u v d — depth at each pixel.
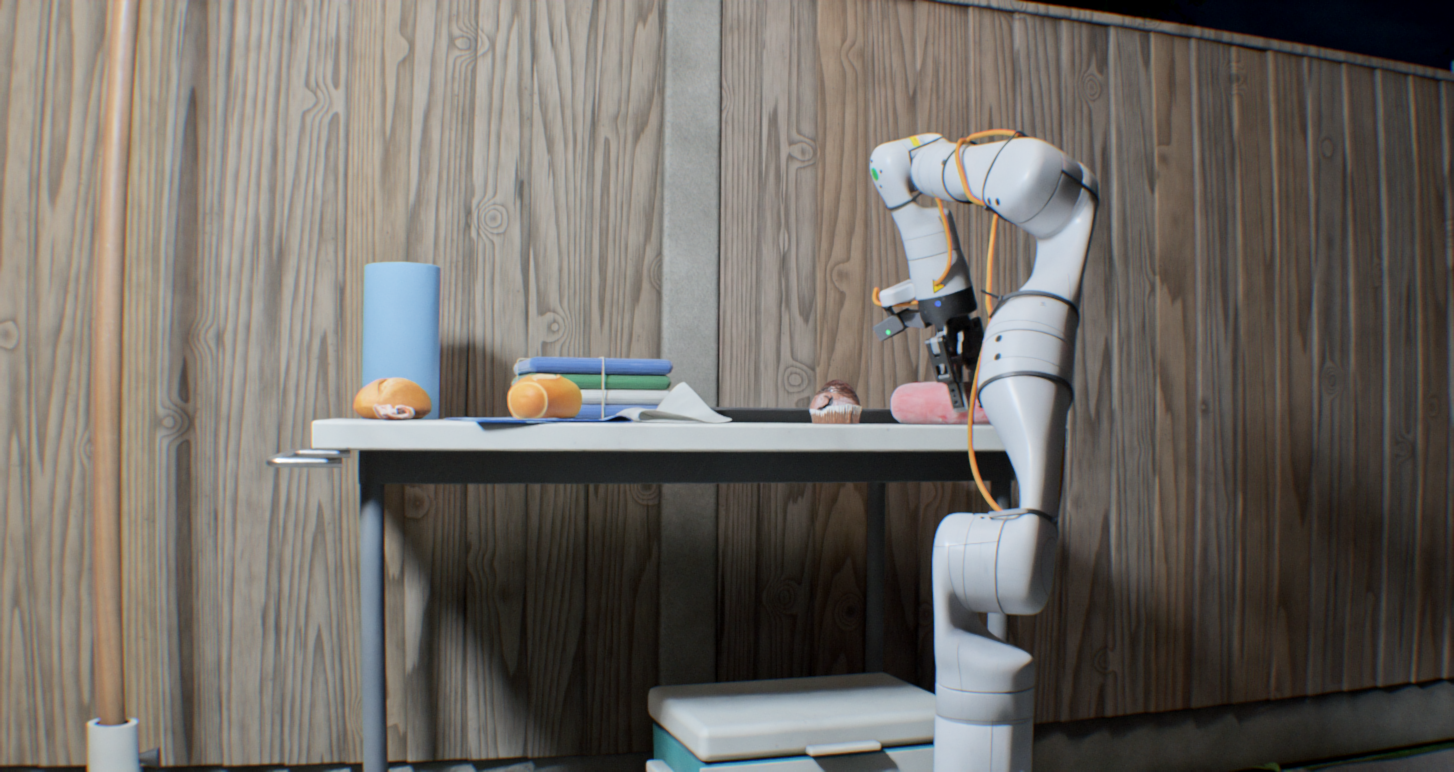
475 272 2.058
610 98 2.122
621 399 1.825
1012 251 2.327
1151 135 2.415
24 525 1.872
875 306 2.244
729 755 1.587
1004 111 2.325
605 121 2.119
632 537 2.132
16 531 1.867
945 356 1.590
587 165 2.120
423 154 2.040
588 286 2.119
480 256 2.061
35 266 1.872
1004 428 1.198
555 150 2.099
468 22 2.067
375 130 2.022
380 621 1.423
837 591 2.225
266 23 1.974
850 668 2.234
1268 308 2.483
